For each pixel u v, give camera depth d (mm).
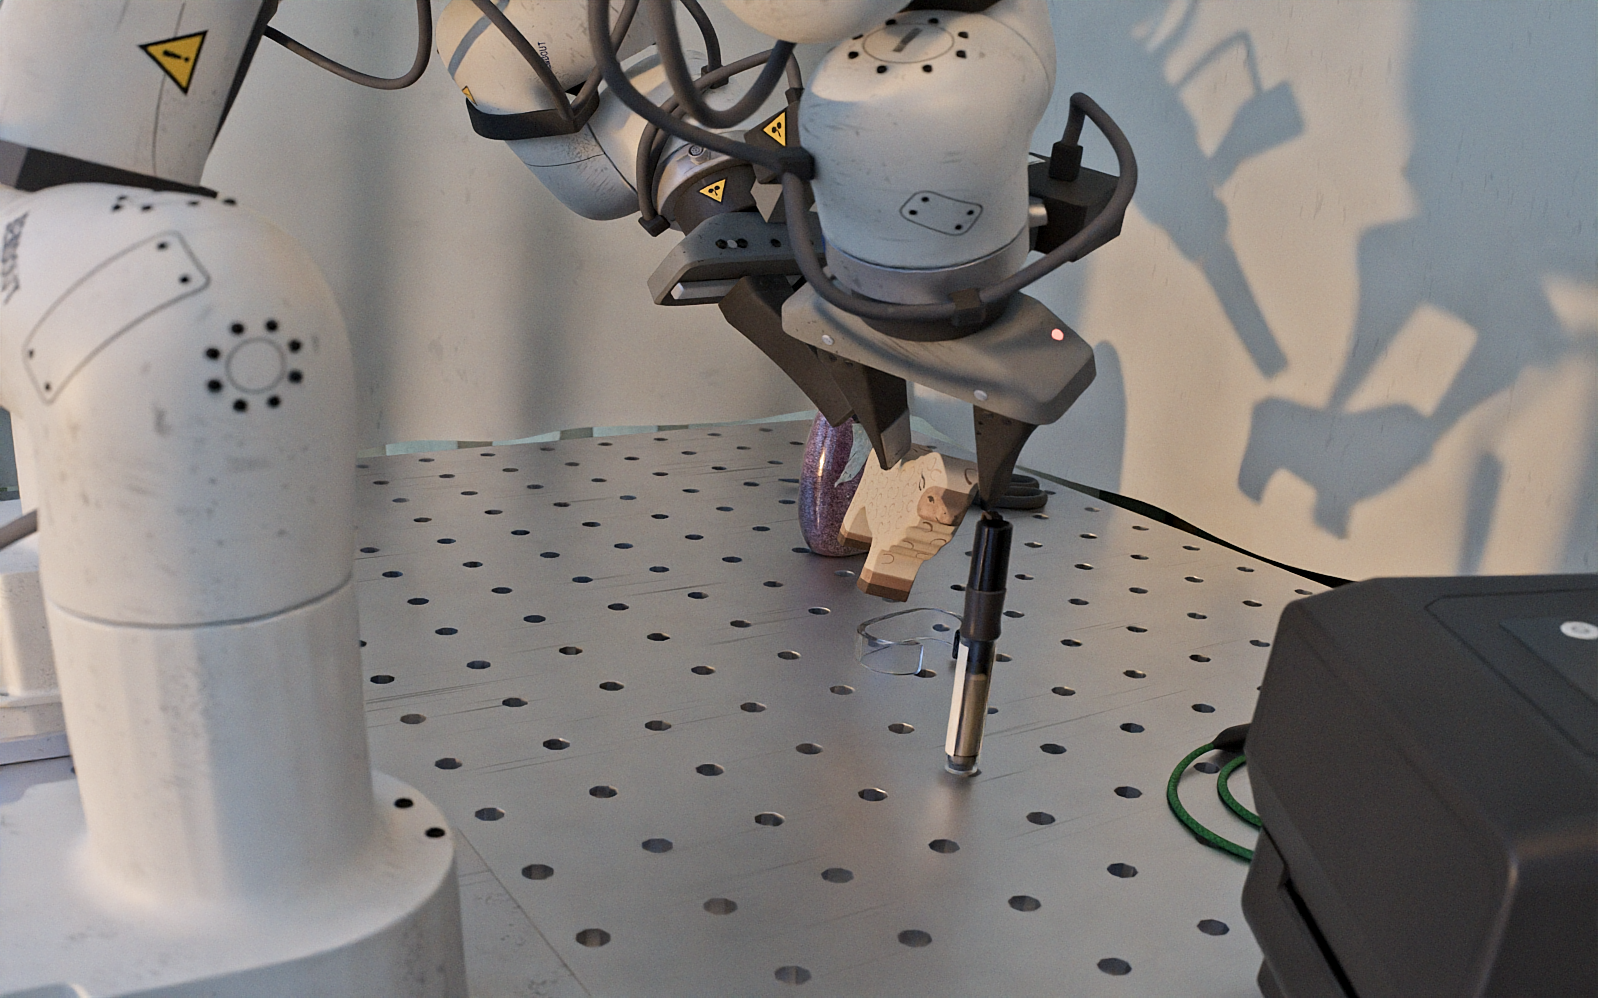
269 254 299
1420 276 835
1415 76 805
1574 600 381
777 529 962
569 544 908
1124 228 1043
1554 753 288
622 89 436
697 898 510
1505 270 770
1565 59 701
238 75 428
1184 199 994
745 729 656
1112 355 1074
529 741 630
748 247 698
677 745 635
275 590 318
